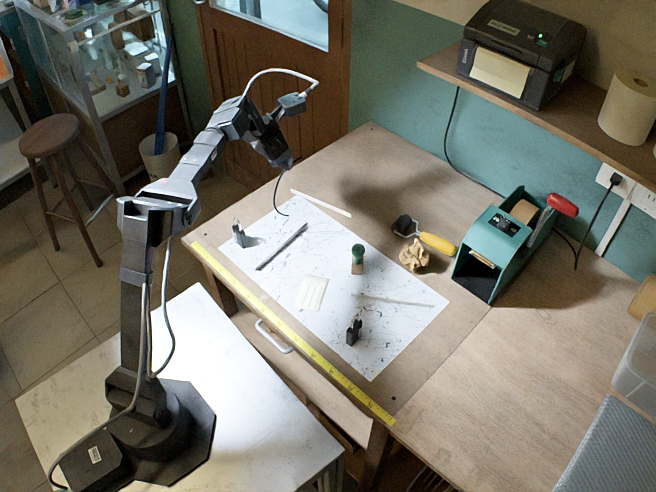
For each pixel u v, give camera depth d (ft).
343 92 4.836
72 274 6.710
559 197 2.698
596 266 3.509
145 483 2.396
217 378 2.859
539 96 2.486
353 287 3.375
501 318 3.203
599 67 2.777
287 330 3.141
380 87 4.419
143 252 2.075
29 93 9.854
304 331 3.139
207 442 2.556
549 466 2.501
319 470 2.495
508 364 2.967
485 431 2.672
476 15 2.573
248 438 2.611
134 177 8.172
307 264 3.509
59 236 7.225
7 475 4.624
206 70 6.634
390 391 2.858
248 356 2.966
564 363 2.957
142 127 7.336
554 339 3.082
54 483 2.079
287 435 2.629
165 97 7.061
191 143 8.292
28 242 7.136
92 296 6.452
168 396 2.489
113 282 6.628
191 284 6.627
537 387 2.851
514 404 2.780
